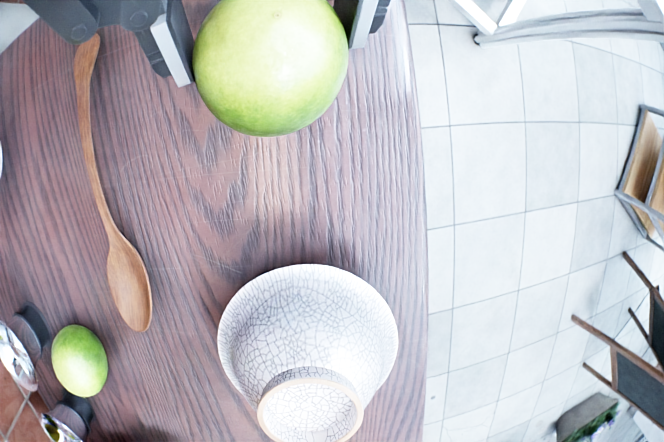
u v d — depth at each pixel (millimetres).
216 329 239
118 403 262
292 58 92
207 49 93
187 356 246
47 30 147
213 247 218
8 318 223
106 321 231
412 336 254
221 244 218
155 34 80
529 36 632
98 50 164
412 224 224
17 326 186
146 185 200
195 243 216
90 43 154
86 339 206
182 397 261
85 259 212
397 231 225
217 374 253
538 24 565
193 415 269
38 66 156
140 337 237
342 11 112
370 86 193
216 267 223
